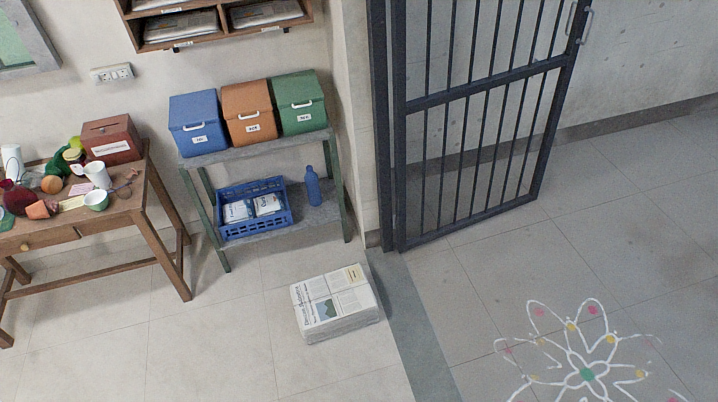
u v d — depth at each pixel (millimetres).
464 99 2760
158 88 2215
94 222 2037
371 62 1868
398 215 2431
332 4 1884
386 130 2093
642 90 3118
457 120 2855
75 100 2148
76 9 1901
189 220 2815
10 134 2172
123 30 2002
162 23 1918
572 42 2144
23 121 2148
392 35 1761
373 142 2199
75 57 2023
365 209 2495
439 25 2391
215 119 2046
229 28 1904
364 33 1818
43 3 1856
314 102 2127
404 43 1774
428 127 2830
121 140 2124
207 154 2158
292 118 2151
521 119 2996
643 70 2996
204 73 2226
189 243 2813
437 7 2321
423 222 2579
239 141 2157
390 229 2568
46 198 1965
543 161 2649
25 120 2147
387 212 2466
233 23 1920
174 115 2075
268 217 2497
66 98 2130
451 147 2996
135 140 2192
